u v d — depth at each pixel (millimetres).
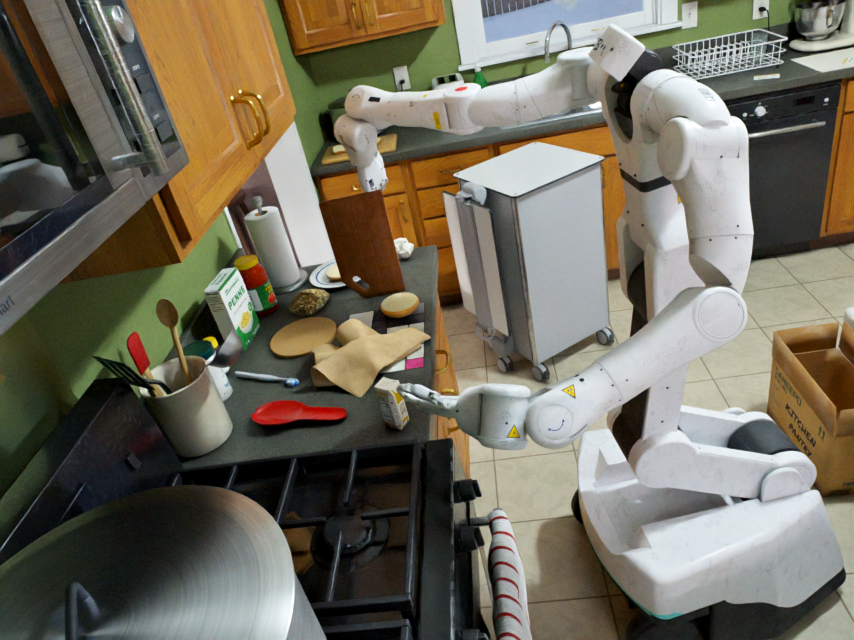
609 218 3097
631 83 1132
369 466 1221
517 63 3305
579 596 1886
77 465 1005
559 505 2184
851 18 2956
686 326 958
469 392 1030
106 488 1055
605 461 1815
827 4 3025
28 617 578
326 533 1067
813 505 1570
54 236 629
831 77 2702
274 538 611
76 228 662
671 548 1537
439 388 1724
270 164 2947
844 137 2858
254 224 1818
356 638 887
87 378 1236
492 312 2656
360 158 1639
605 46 1109
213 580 575
